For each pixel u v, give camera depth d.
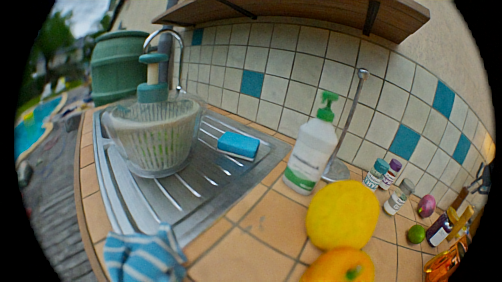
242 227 0.210
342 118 0.414
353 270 0.084
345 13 0.247
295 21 0.407
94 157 0.228
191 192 0.255
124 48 0.581
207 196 0.256
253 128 0.542
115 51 0.541
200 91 0.732
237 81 0.588
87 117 0.380
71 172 0.791
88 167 0.199
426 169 0.260
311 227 0.172
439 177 0.219
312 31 0.370
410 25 0.124
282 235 0.204
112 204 0.162
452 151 0.172
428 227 0.161
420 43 0.186
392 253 0.142
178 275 0.109
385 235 0.187
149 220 0.176
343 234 0.132
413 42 0.204
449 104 0.161
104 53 0.497
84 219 0.106
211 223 0.201
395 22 0.156
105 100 0.634
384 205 0.252
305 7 0.298
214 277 0.128
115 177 0.220
